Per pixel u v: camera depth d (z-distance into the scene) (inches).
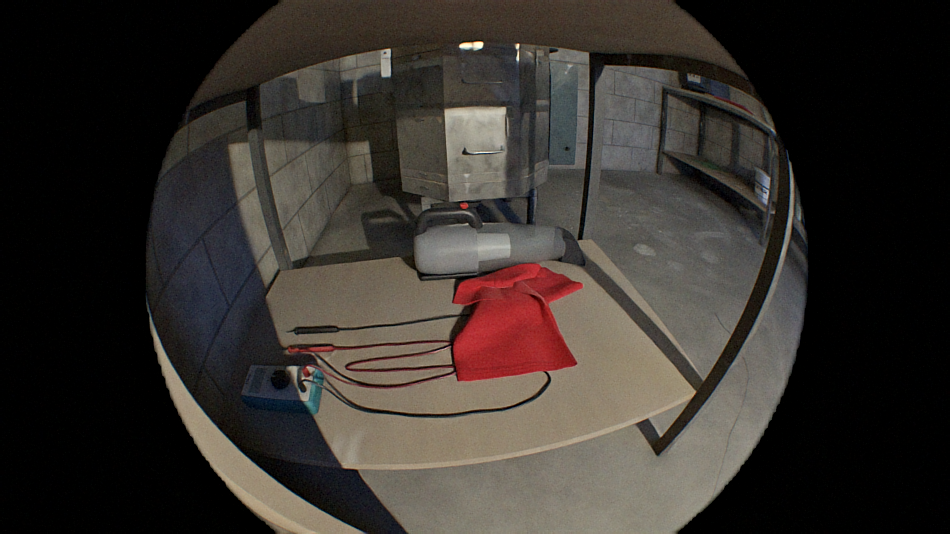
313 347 19.56
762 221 60.94
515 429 15.12
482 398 16.96
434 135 38.33
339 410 15.86
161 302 11.79
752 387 20.97
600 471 18.73
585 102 75.16
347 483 18.06
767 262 9.72
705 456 16.77
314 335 21.09
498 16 12.28
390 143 74.61
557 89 41.69
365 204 65.25
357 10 8.36
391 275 27.65
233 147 23.44
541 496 17.63
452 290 25.64
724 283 37.53
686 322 31.66
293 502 3.34
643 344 19.56
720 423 19.14
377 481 18.62
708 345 27.99
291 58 13.94
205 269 19.58
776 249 8.90
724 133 69.68
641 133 81.51
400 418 15.74
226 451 2.25
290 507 3.13
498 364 18.86
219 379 18.90
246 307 26.67
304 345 20.16
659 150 85.11
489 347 20.10
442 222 55.53
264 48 8.53
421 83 35.39
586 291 25.00
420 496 17.85
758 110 45.21
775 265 9.06
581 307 23.34
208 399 15.99
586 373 18.02
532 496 17.71
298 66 18.08
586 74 70.61
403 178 45.45
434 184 42.25
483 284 24.77
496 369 18.53
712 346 27.73
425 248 24.80
